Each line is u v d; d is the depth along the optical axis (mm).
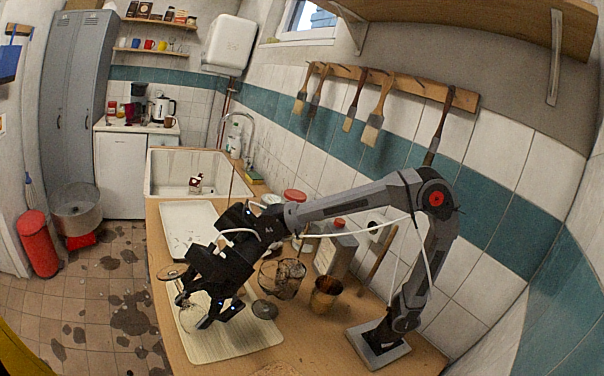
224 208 888
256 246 426
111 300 947
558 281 159
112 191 1508
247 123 1449
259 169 1285
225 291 374
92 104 1193
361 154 729
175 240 622
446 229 328
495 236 394
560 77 251
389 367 394
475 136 446
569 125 249
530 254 315
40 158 973
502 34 351
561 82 251
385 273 632
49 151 1025
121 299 1002
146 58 1653
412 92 564
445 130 510
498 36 364
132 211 1681
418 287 374
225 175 1342
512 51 343
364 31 705
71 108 1074
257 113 1339
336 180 814
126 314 927
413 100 581
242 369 333
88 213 1085
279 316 500
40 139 929
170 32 1677
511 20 275
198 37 1860
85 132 1227
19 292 388
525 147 345
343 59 796
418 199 321
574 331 56
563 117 260
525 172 345
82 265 1019
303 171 965
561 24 159
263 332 438
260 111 1306
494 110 404
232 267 385
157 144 1643
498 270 373
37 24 451
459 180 480
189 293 377
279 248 763
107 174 1437
